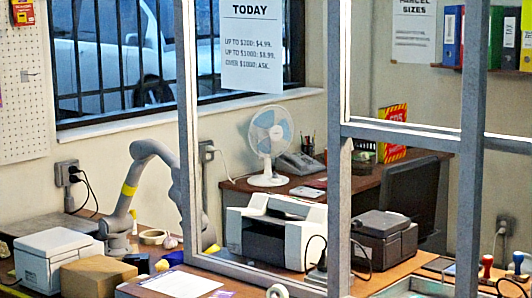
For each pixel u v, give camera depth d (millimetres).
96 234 3016
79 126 3590
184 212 2362
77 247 2587
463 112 1748
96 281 2404
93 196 3347
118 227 2855
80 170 3336
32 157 3244
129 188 2766
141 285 2226
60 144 3372
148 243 3018
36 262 2536
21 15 3089
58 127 3506
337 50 1925
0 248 2866
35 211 3319
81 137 3425
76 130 3515
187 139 2301
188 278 2276
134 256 2709
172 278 2276
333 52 1934
